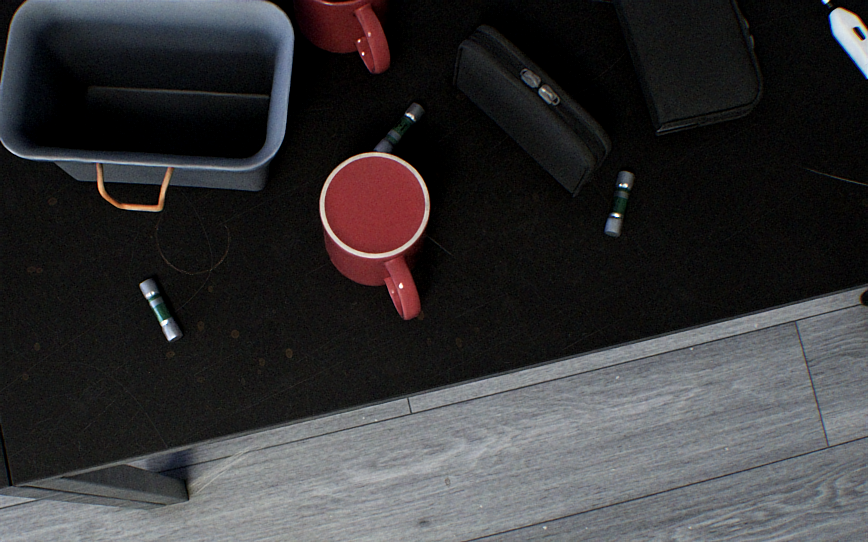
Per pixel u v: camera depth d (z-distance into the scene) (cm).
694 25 93.9
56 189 97.0
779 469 163.9
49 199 96.9
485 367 93.5
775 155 95.0
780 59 96.2
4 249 96.5
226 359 94.4
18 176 97.3
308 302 94.8
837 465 163.6
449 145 96.2
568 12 97.5
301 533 165.5
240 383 94.1
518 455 165.8
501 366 93.4
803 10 96.8
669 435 165.3
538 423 166.4
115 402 94.3
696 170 95.1
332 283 94.9
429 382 93.5
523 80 86.6
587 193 95.1
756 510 163.3
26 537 167.0
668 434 165.4
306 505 166.0
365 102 97.0
